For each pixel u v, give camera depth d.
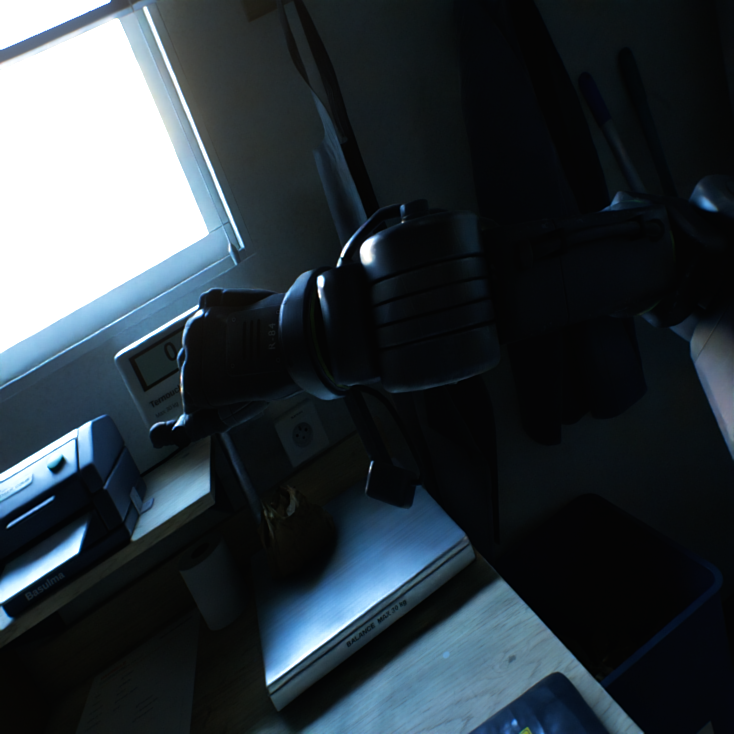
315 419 0.984
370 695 0.614
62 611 0.938
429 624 0.661
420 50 0.985
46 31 0.776
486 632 0.609
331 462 1.023
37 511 0.656
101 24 0.807
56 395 0.887
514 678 0.545
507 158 0.930
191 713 0.736
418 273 0.250
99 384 0.904
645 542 1.036
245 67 0.901
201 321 0.333
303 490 1.014
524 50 0.979
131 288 0.984
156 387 0.838
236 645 0.814
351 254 0.302
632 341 1.066
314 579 0.765
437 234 0.248
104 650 0.946
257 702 0.692
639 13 1.109
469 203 1.057
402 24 0.968
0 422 0.868
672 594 1.016
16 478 0.700
